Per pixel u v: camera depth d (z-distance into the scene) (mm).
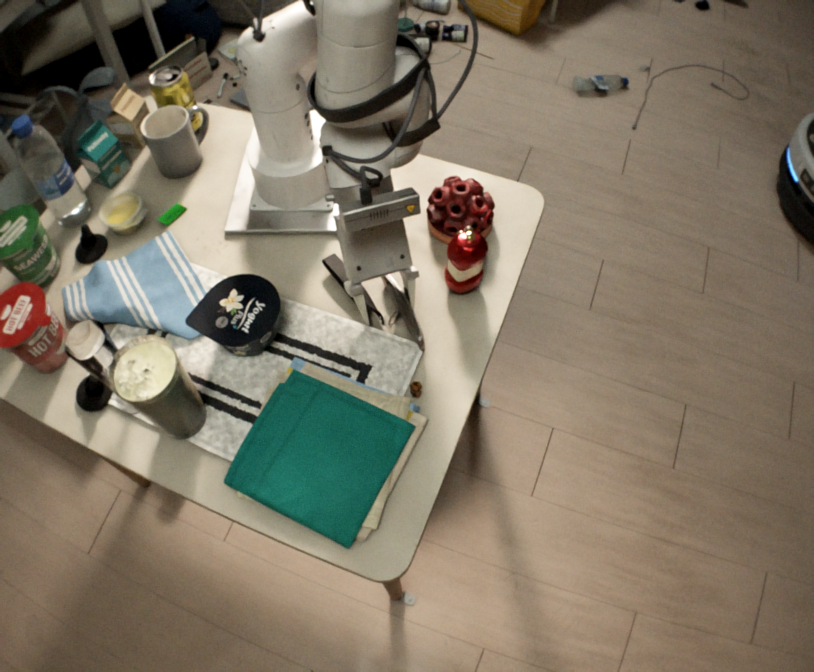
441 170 961
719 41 2351
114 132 970
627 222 1831
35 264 815
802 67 2308
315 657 1261
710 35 2370
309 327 820
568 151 1976
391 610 1313
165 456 738
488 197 872
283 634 1284
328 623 1298
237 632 1284
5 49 2066
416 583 1342
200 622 1292
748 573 1326
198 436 746
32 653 1227
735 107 2125
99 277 848
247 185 938
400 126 688
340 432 732
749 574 1324
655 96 2132
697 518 1398
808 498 1407
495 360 1608
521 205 926
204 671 1238
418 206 694
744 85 2200
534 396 1559
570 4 2433
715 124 2069
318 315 829
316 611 1311
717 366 1595
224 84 2154
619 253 1774
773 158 1995
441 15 2368
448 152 1969
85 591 1312
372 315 834
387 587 1081
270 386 779
